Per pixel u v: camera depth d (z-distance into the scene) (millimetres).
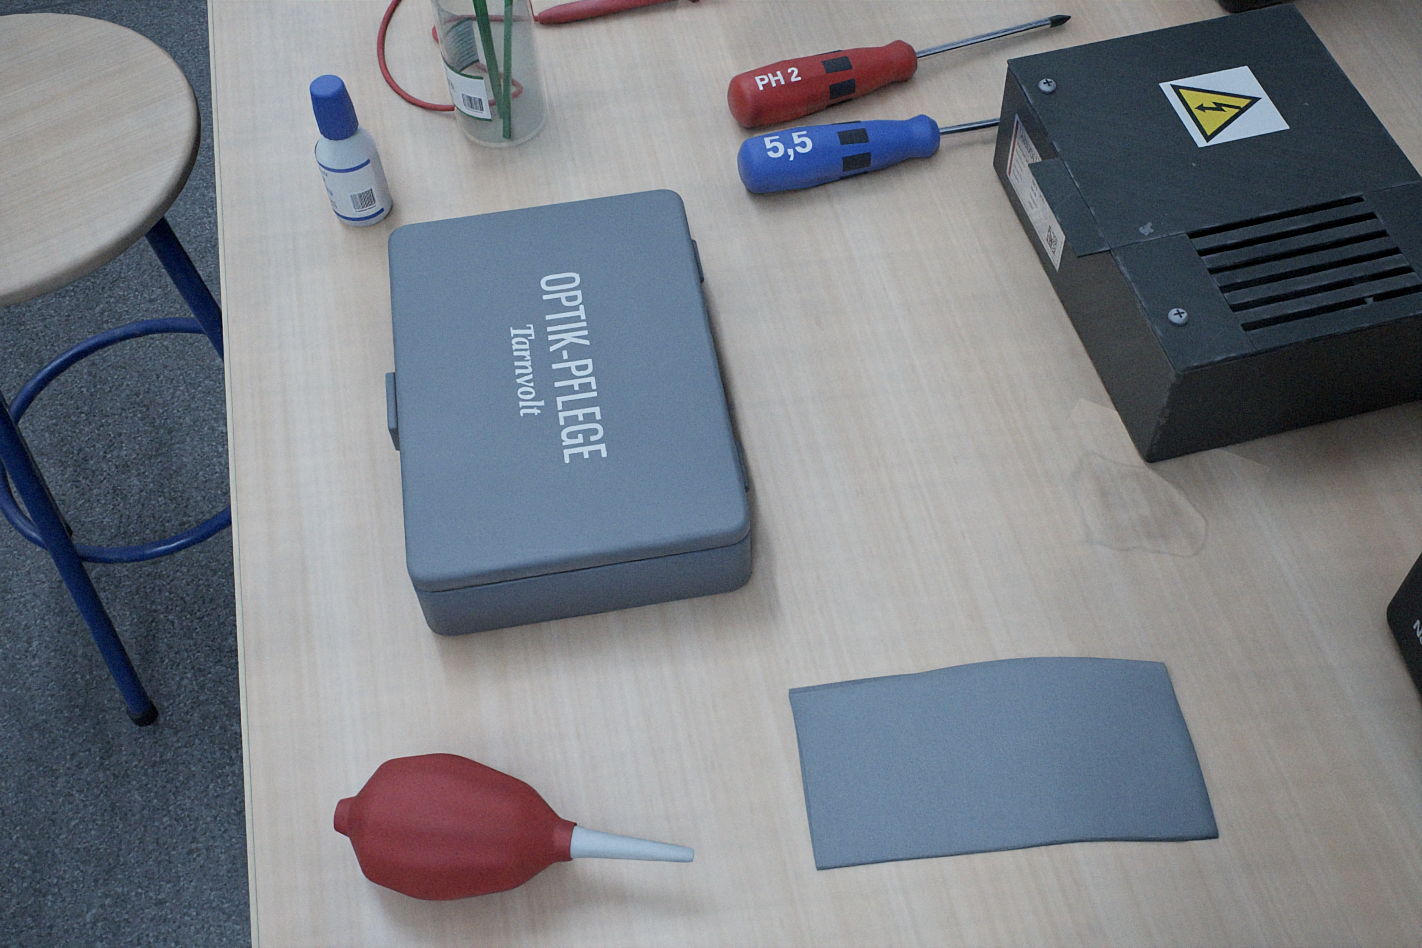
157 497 1786
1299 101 729
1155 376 663
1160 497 690
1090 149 714
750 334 751
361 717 639
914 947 578
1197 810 604
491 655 654
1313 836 599
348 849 606
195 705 1631
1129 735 622
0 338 1931
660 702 639
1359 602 657
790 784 617
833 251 781
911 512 689
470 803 563
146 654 1668
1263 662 642
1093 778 613
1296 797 608
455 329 692
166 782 1582
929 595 665
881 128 796
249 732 636
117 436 1838
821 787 613
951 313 755
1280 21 761
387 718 638
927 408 722
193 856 1535
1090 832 601
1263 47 751
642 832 607
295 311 767
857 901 589
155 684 1647
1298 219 685
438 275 711
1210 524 681
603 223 727
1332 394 687
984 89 846
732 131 833
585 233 723
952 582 668
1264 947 575
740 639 655
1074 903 586
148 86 1260
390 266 716
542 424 660
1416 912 581
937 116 835
